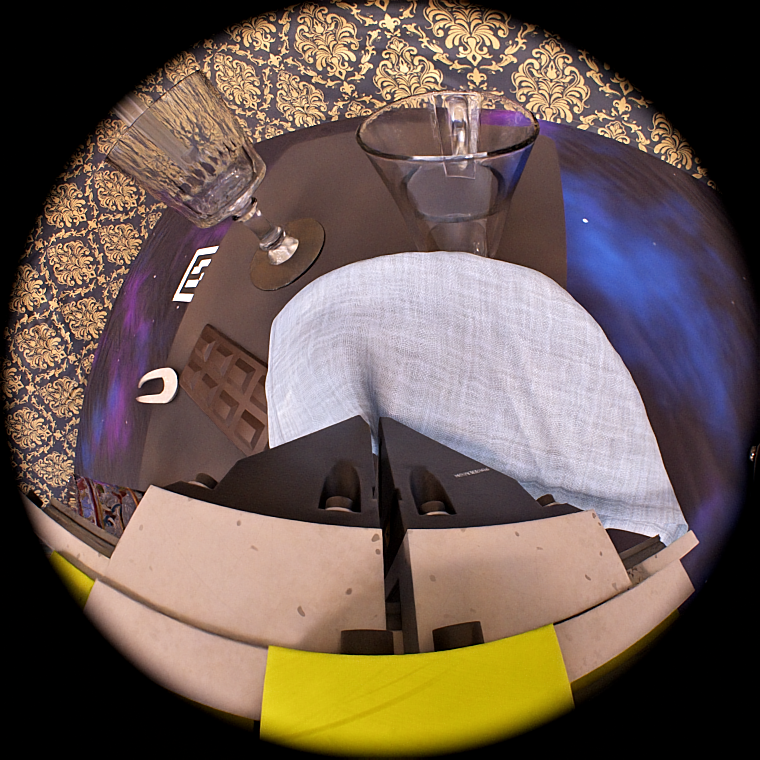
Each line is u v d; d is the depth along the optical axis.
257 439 0.168
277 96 0.237
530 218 0.158
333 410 0.111
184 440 0.195
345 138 0.245
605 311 0.134
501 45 0.116
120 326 0.313
